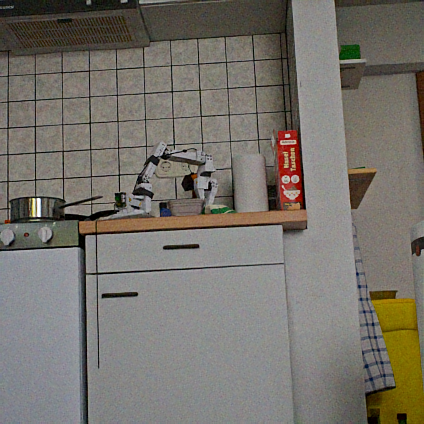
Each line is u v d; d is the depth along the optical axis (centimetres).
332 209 254.7
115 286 242.8
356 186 338.8
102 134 315.5
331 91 261.9
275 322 238.3
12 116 318.9
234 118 313.8
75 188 312.0
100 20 296.7
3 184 314.0
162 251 244.1
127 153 313.5
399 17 479.6
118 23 299.8
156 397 236.1
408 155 463.9
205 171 269.1
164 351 238.4
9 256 245.2
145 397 236.3
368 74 471.4
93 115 317.2
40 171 314.1
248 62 317.7
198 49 320.0
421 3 480.5
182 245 241.9
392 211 458.4
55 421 235.4
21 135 317.2
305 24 266.6
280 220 242.2
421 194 459.3
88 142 315.3
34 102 319.5
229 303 240.0
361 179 325.7
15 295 242.9
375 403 319.2
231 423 233.6
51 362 238.6
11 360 239.4
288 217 242.2
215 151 311.7
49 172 313.8
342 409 243.3
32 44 314.5
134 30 305.8
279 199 267.3
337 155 257.8
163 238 244.8
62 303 241.7
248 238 243.4
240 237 243.6
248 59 318.0
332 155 257.9
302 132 259.8
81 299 245.1
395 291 337.3
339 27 480.5
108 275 243.5
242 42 319.4
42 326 240.7
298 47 265.2
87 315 241.7
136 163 312.6
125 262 244.1
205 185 268.1
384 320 324.4
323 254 252.2
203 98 316.0
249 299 239.9
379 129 467.6
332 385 244.7
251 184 277.0
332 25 266.0
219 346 237.8
